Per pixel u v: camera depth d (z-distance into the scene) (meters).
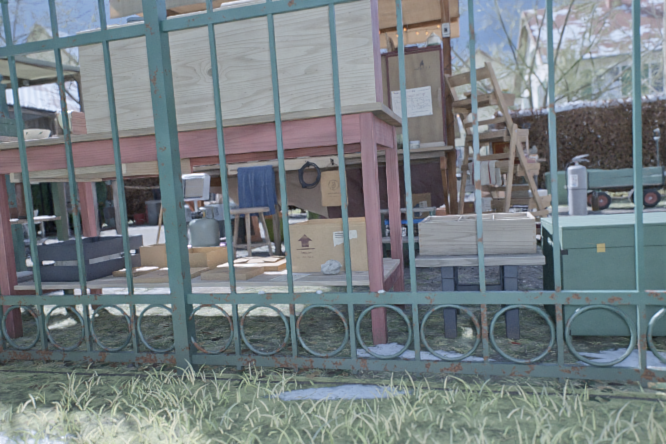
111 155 2.072
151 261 2.490
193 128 1.918
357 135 1.791
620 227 1.653
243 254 4.711
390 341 1.870
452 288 1.839
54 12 1.692
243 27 1.826
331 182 3.882
